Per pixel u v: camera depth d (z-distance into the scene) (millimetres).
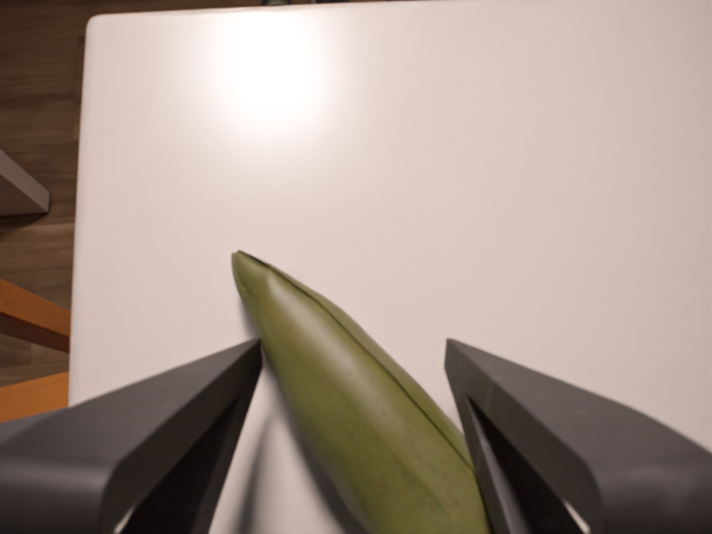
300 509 147
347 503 129
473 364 120
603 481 68
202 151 178
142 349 156
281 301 140
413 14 202
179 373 108
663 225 183
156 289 162
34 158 1088
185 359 157
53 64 1159
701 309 175
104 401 91
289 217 173
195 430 98
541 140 189
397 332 164
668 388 165
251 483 148
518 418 94
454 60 197
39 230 1042
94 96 181
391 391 128
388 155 183
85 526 66
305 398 131
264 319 140
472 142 187
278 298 141
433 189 180
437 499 117
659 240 181
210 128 180
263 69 189
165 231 168
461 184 181
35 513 66
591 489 70
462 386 129
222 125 181
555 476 81
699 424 163
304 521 146
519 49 201
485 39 201
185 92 184
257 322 142
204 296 163
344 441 125
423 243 174
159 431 82
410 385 132
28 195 970
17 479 67
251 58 190
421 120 188
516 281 172
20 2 1203
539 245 177
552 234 178
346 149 182
